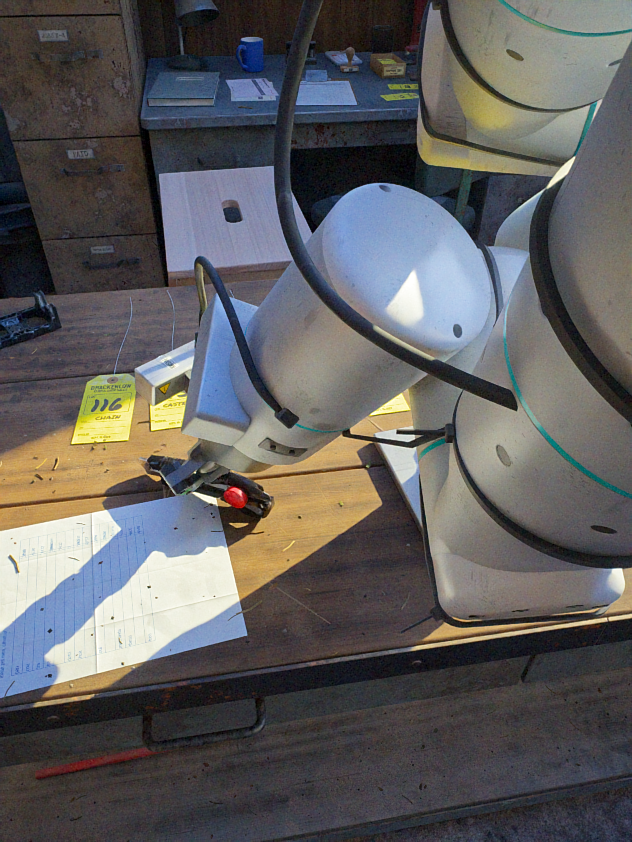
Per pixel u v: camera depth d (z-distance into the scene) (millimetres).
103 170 1983
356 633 524
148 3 2293
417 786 1007
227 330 422
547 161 385
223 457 486
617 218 123
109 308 897
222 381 406
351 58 2227
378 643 517
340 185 2803
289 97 211
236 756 1038
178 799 990
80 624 527
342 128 1971
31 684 488
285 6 2367
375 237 304
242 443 433
